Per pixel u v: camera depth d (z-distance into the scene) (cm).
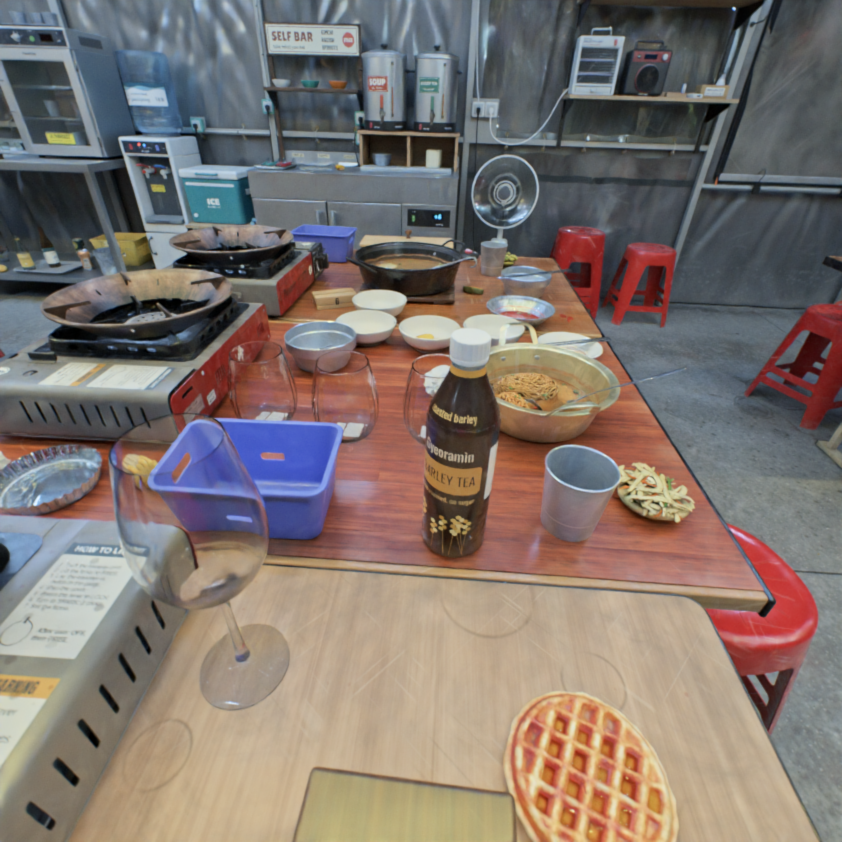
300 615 41.2
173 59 280.3
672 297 339.2
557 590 44.1
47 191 327.3
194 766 31.6
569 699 34.3
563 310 113.4
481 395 39.2
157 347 66.8
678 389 233.1
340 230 147.1
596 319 310.8
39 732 25.2
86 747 28.0
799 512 161.6
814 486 173.5
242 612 41.3
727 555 50.8
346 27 254.5
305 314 106.7
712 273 328.0
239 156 304.8
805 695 109.9
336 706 35.0
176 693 35.5
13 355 66.3
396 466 61.9
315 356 78.1
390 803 25.1
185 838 28.5
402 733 33.6
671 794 30.1
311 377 81.8
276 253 107.9
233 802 30.0
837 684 112.3
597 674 37.6
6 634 29.5
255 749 32.5
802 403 224.7
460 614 41.7
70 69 245.3
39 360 64.7
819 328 196.3
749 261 322.2
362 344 91.5
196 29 271.7
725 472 179.0
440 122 257.7
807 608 77.4
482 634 40.2
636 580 47.7
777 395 230.7
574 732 32.5
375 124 260.1
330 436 55.2
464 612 41.9
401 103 258.1
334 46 259.5
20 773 23.8
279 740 33.0
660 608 42.8
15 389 59.0
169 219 289.3
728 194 300.1
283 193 254.2
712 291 335.1
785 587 81.0
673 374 246.7
